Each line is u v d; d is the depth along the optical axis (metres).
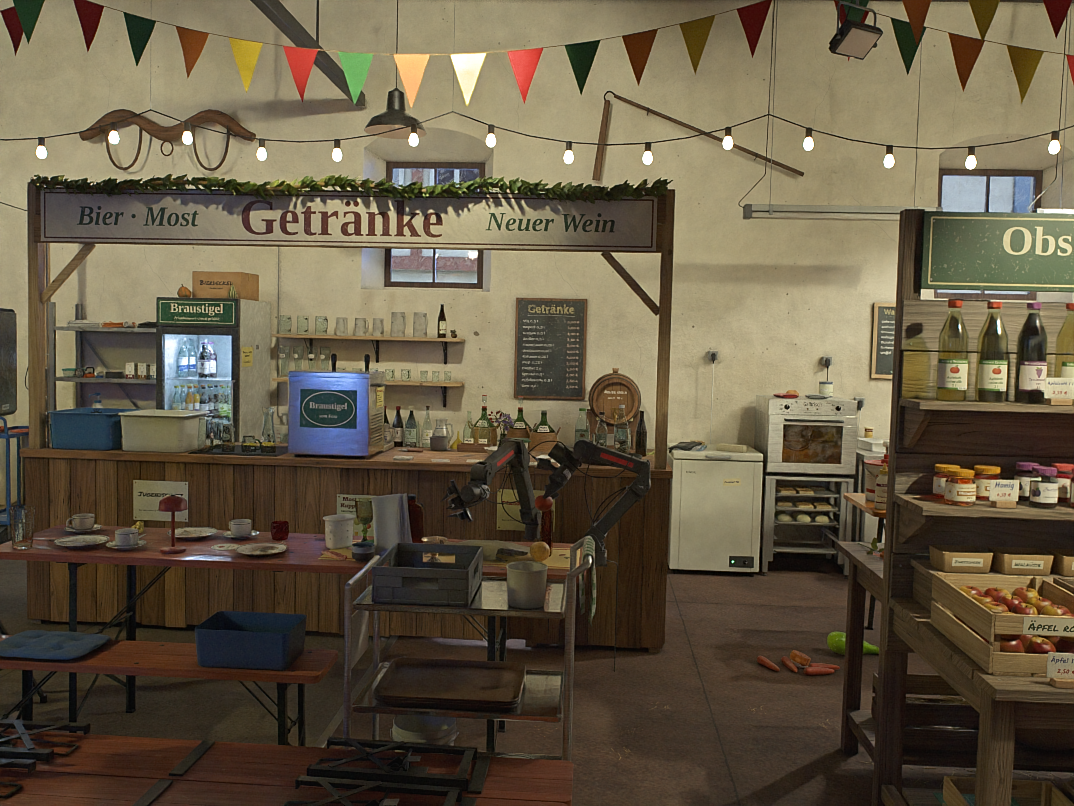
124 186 4.641
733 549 6.218
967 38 4.273
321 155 6.907
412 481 4.664
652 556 4.604
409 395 6.961
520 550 3.501
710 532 6.222
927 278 2.792
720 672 4.388
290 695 3.975
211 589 4.764
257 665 2.960
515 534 4.644
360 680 4.168
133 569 3.733
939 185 6.956
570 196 4.489
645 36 4.370
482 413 6.702
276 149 6.923
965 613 2.320
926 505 2.624
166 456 4.724
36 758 2.529
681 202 6.752
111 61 6.980
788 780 3.297
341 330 6.778
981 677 2.162
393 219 4.589
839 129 6.652
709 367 6.799
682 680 4.270
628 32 6.720
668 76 6.709
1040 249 2.765
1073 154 6.590
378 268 7.189
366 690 2.909
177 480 4.742
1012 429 2.805
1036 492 2.615
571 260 6.823
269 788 2.446
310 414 4.694
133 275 7.041
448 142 7.002
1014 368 2.795
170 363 6.515
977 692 2.226
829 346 6.734
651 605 4.618
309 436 4.701
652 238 4.511
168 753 2.641
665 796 3.159
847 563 6.238
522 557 3.392
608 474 4.580
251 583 4.747
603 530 3.256
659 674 4.342
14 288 7.116
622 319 6.818
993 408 2.611
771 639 4.906
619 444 4.742
